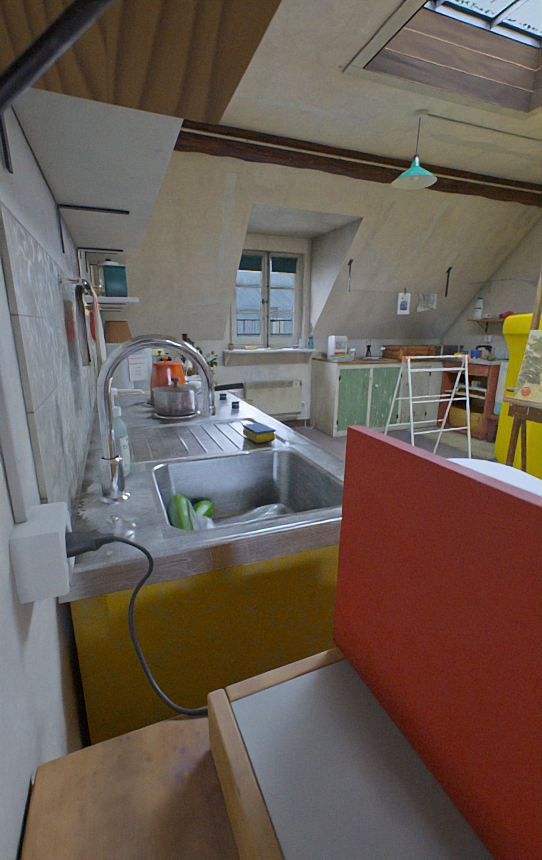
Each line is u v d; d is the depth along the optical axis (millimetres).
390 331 4870
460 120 2503
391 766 283
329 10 1648
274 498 1030
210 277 3521
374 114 2427
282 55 1911
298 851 238
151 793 319
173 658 598
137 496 732
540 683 195
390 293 4303
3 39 237
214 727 319
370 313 4493
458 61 2150
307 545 636
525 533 195
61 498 572
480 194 3463
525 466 2384
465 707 241
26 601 353
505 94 2304
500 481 217
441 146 2854
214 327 4042
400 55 2028
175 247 3190
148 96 291
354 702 331
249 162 2796
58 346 696
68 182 802
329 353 4380
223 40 235
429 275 4228
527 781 208
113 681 570
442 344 5007
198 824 300
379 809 259
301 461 959
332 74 2050
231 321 4266
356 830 248
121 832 295
